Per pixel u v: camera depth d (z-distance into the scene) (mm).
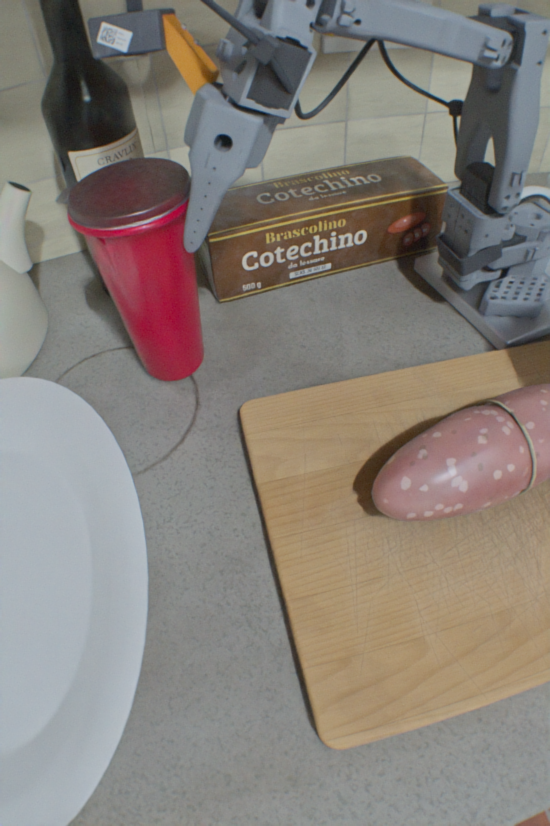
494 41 237
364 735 250
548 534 311
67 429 386
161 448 392
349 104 501
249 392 421
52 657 295
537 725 261
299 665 294
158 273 325
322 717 257
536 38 249
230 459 383
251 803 248
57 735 262
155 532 351
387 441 361
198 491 369
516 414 295
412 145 559
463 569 302
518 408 297
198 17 394
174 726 275
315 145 532
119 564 319
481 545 310
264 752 265
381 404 380
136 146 390
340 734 251
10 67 381
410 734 265
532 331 427
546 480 334
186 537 348
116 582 313
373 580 302
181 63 254
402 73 483
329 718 256
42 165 465
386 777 252
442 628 282
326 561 311
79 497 362
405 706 257
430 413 373
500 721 265
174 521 355
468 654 271
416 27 228
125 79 423
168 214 292
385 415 374
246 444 378
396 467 294
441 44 238
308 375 428
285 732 271
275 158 533
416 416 372
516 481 287
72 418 388
